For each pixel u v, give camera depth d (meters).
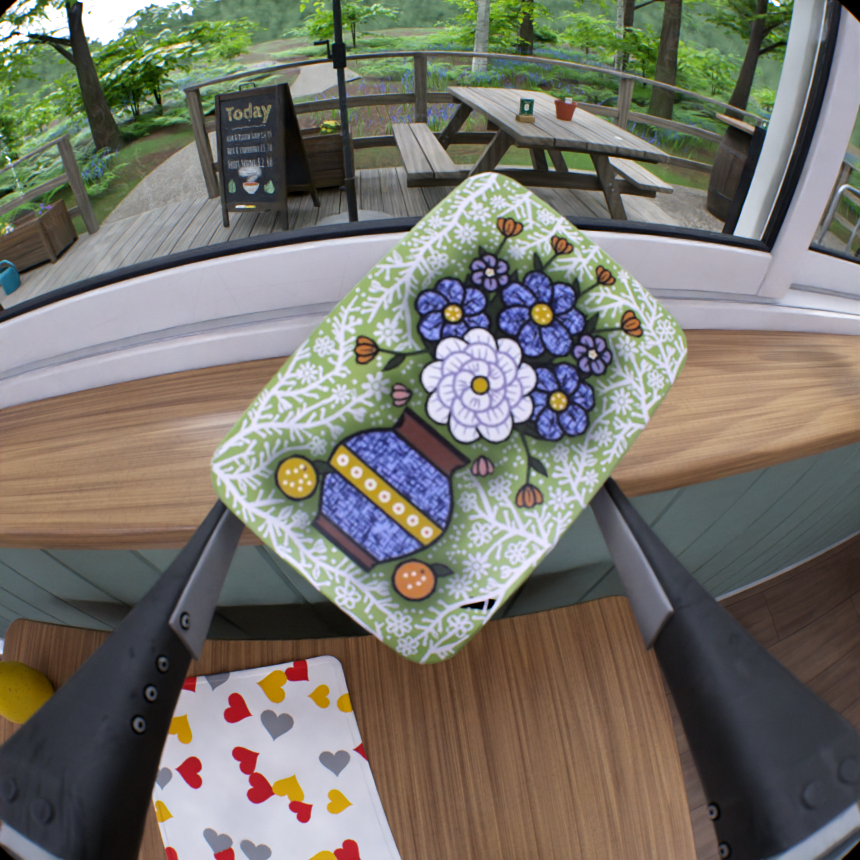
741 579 0.839
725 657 0.053
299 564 0.085
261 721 0.288
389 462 0.087
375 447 0.087
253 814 0.234
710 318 0.247
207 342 0.215
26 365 0.210
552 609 0.356
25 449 0.186
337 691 0.309
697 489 0.327
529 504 0.087
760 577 0.941
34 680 0.242
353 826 0.236
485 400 0.088
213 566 0.084
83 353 0.213
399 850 0.225
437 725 0.294
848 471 0.418
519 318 0.089
